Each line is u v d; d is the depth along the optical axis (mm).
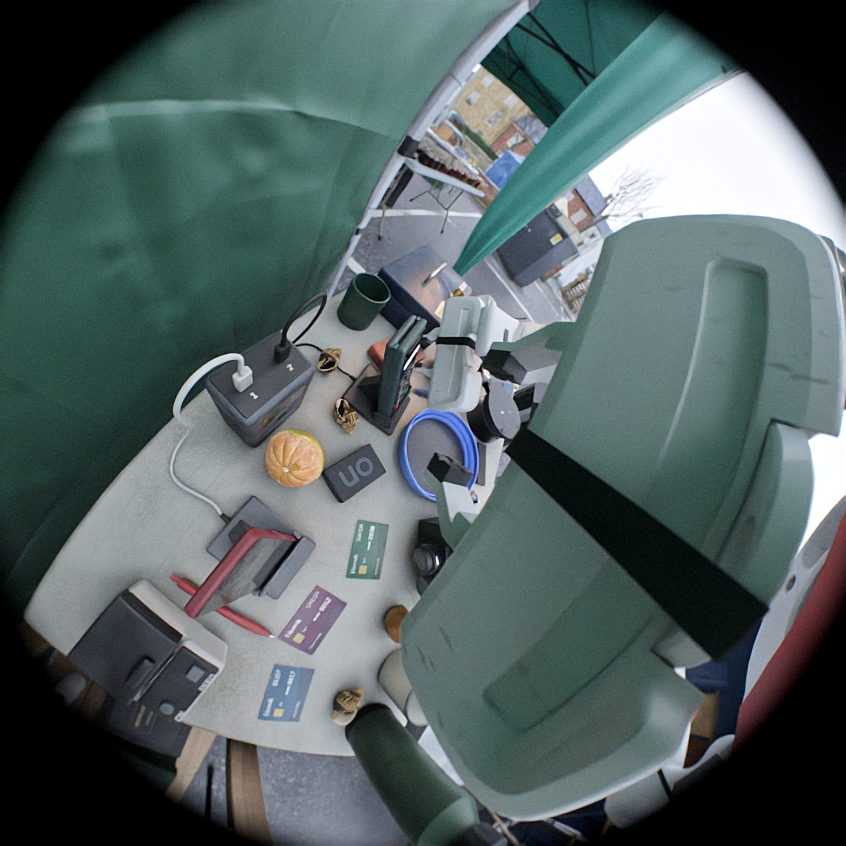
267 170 192
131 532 137
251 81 86
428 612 66
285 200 262
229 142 127
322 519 277
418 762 112
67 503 164
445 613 61
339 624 234
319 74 119
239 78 77
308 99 141
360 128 229
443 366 356
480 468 487
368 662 230
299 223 333
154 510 160
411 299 409
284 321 605
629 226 57
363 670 221
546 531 51
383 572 298
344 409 330
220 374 157
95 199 62
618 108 302
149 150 71
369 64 135
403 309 432
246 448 248
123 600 86
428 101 257
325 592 242
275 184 222
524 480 62
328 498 292
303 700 163
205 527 190
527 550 53
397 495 357
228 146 130
